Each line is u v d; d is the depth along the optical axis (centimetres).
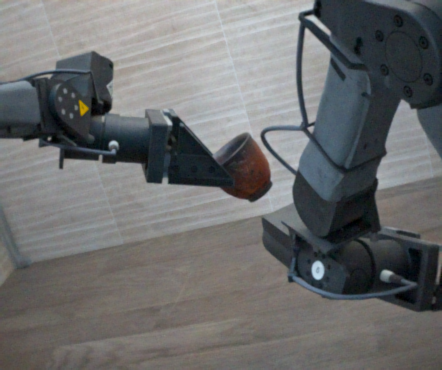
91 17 127.5
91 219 142.5
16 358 107.0
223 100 130.6
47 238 145.3
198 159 80.4
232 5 124.0
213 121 132.2
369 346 84.9
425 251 67.9
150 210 140.2
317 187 59.3
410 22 38.9
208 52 127.6
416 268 69.9
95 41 129.1
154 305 112.7
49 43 130.1
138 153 80.0
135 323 108.4
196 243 133.2
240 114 131.2
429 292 68.5
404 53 40.5
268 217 72.3
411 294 70.9
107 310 115.5
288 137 131.7
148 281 122.4
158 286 119.3
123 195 139.7
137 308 113.3
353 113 51.3
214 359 92.2
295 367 85.2
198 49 127.6
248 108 130.6
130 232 142.5
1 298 133.0
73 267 138.7
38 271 141.8
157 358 96.3
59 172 139.5
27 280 138.6
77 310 118.6
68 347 106.3
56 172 139.6
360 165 56.3
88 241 144.4
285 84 128.2
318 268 66.3
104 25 127.8
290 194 135.8
